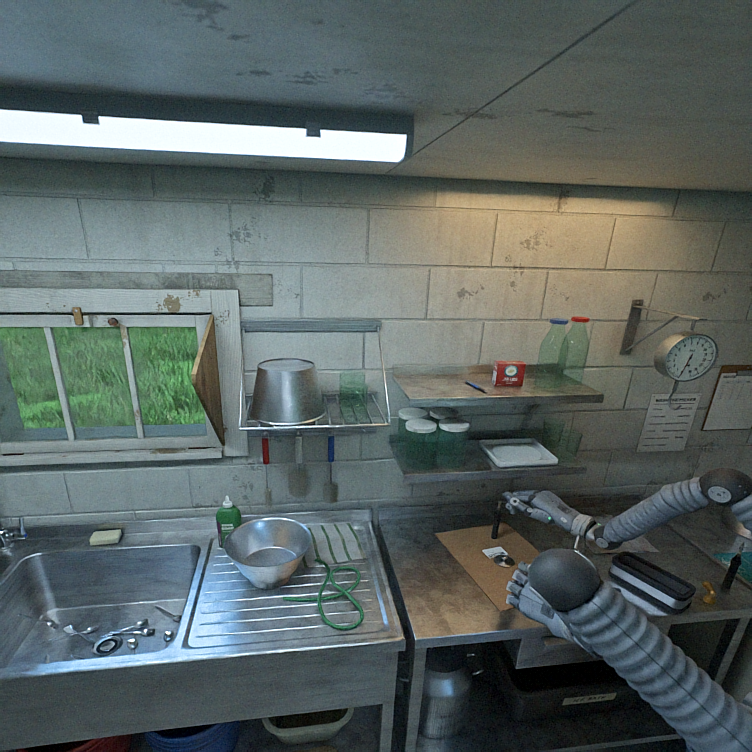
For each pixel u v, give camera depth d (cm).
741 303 177.1
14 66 57.6
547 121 75.4
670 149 94.3
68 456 160.8
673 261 167.0
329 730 160.0
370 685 138.5
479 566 163.1
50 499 168.3
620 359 179.1
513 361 158.6
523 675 194.6
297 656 129.3
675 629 193.4
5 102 66.3
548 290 164.6
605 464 196.9
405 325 162.3
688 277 170.2
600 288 167.0
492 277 160.2
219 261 146.6
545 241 158.0
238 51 50.5
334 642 131.2
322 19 42.6
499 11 40.4
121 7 41.7
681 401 189.7
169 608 174.1
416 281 157.1
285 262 149.3
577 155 103.0
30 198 133.1
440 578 157.4
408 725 151.7
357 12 41.2
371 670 136.2
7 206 133.1
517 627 138.0
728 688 170.7
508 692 176.6
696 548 176.9
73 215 136.1
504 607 145.0
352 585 152.5
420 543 175.4
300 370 137.1
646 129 78.9
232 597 147.4
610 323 172.8
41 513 169.9
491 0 38.6
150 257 143.1
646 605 147.9
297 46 48.7
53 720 126.4
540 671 196.6
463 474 157.4
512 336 169.3
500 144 93.8
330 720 174.4
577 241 159.5
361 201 145.5
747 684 163.5
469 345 168.3
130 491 171.5
